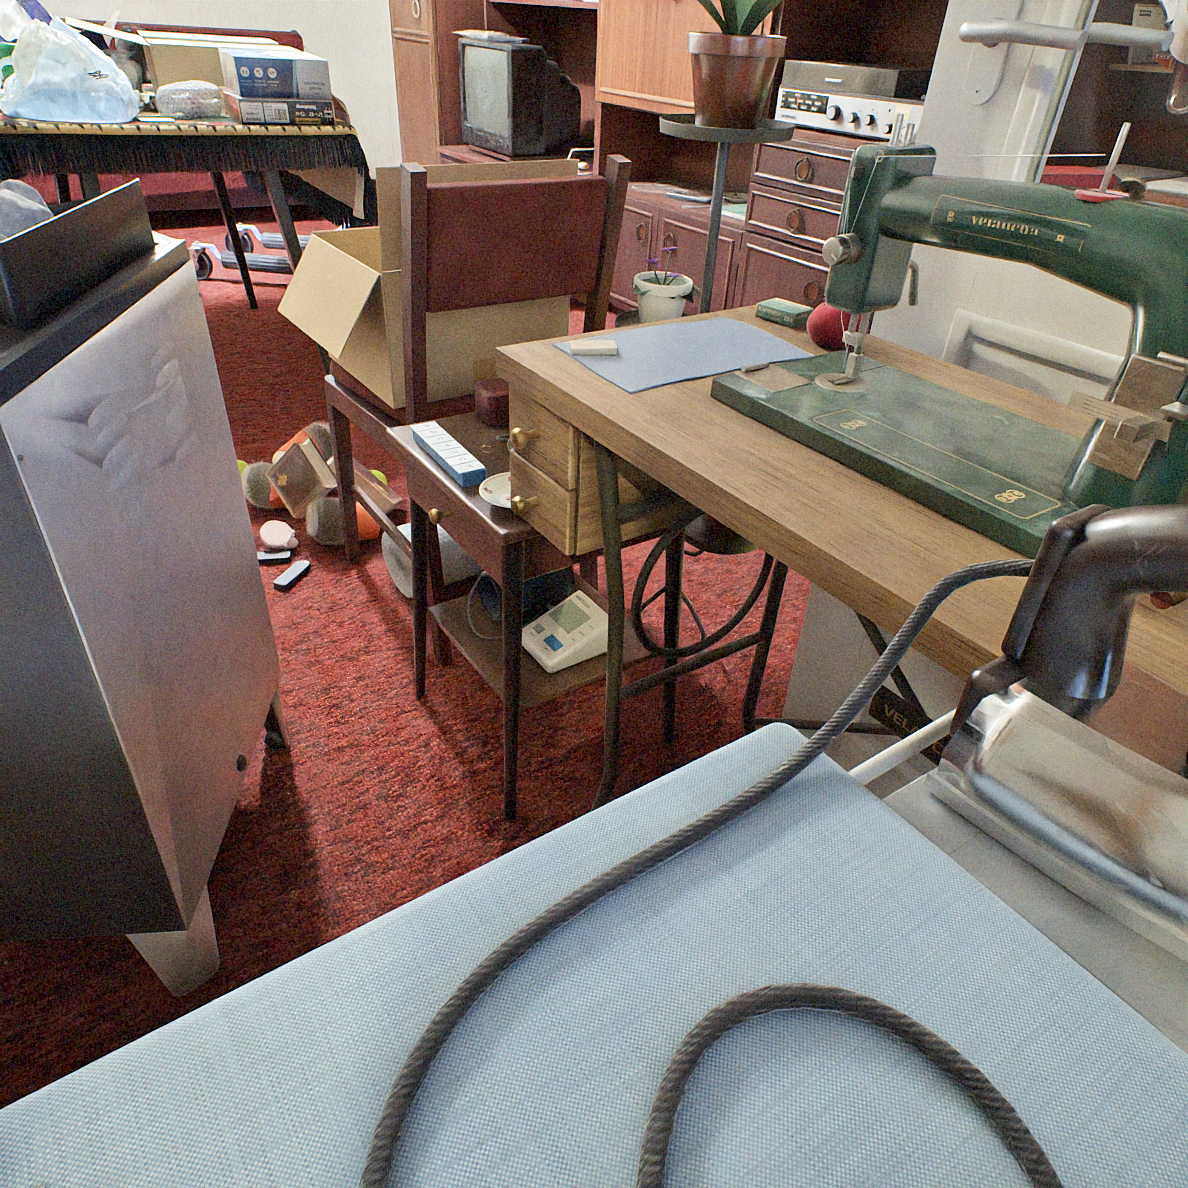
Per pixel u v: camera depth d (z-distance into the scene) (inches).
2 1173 8.63
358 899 47.44
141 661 34.89
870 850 12.32
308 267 59.82
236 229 125.40
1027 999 10.59
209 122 86.09
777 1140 9.13
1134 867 11.62
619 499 35.57
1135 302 21.50
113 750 33.40
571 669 52.41
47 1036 40.89
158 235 39.82
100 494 31.64
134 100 83.80
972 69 34.46
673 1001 10.31
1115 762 11.91
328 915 46.56
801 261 104.52
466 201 48.05
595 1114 9.24
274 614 68.77
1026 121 33.33
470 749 57.29
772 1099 9.46
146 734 35.34
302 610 69.39
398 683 62.50
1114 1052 10.12
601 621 52.77
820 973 10.71
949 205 24.84
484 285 51.93
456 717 59.80
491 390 50.51
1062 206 22.48
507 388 50.90
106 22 173.97
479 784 54.76
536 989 10.35
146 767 35.35
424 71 151.06
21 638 30.19
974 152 35.45
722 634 43.20
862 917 11.40
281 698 60.62
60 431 29.02
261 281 146.89
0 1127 8.96
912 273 29.53
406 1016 10.01
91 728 32.70
